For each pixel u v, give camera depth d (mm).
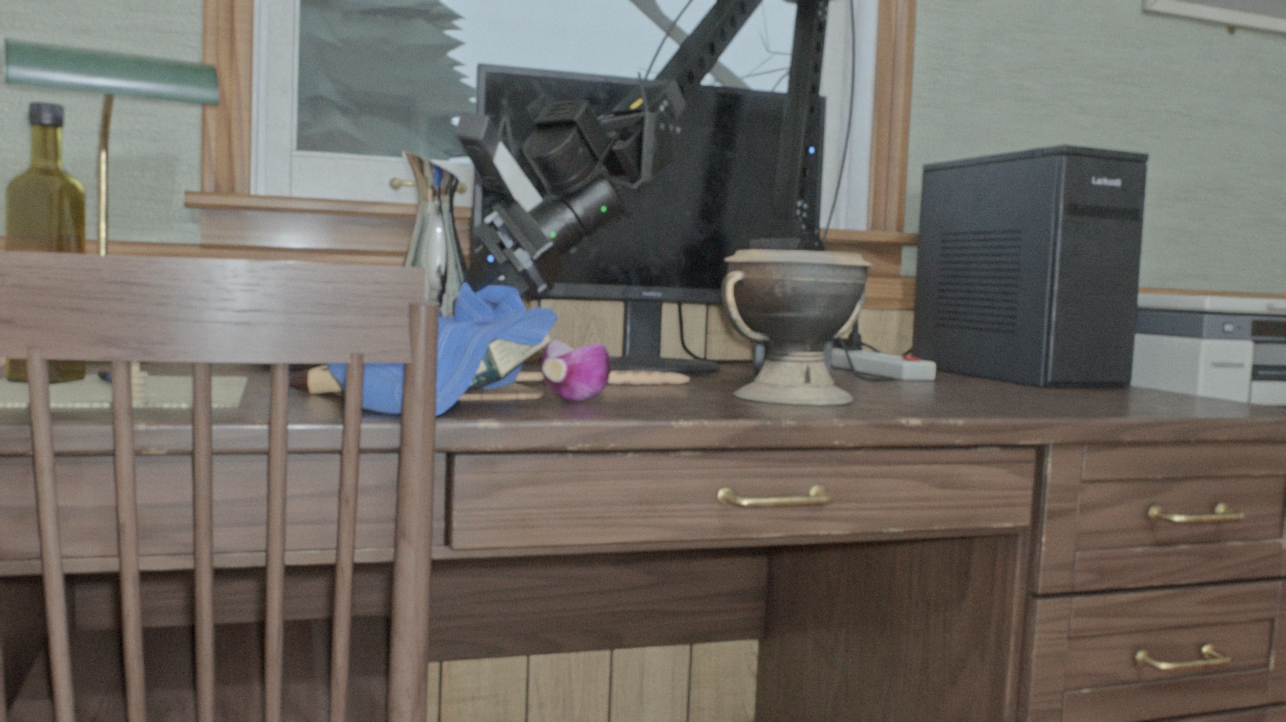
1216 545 1201
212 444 849
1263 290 2079
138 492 863
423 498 876
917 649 1319
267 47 1531
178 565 878
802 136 1354
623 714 1737
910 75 1774
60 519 847
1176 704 1204
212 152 1453
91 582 1419
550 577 1619
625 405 1065
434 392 865
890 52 1765
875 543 1417
